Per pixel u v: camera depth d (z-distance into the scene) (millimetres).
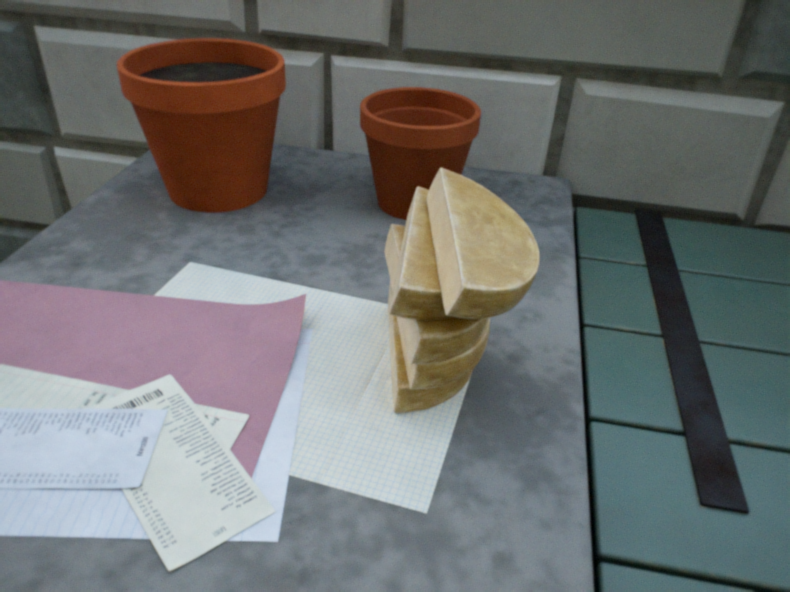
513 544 406
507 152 860
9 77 939
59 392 493
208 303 595
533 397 514
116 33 882
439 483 442
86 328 557
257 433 469
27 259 642
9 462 438
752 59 750
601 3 742
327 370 529
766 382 565
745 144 798
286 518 414
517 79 809
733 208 846
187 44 753
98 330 555
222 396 497
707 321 635
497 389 520
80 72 911
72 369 515
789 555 427
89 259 647
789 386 563
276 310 582
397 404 485
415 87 758
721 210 850
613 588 402
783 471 485
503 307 427
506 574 389
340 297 612
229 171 704
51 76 922
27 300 587
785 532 441
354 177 827
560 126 841
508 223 475
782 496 466
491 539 408
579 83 803
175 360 527
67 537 397
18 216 1075
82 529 401
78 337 546
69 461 441
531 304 617
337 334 567
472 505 428
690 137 805
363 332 571
